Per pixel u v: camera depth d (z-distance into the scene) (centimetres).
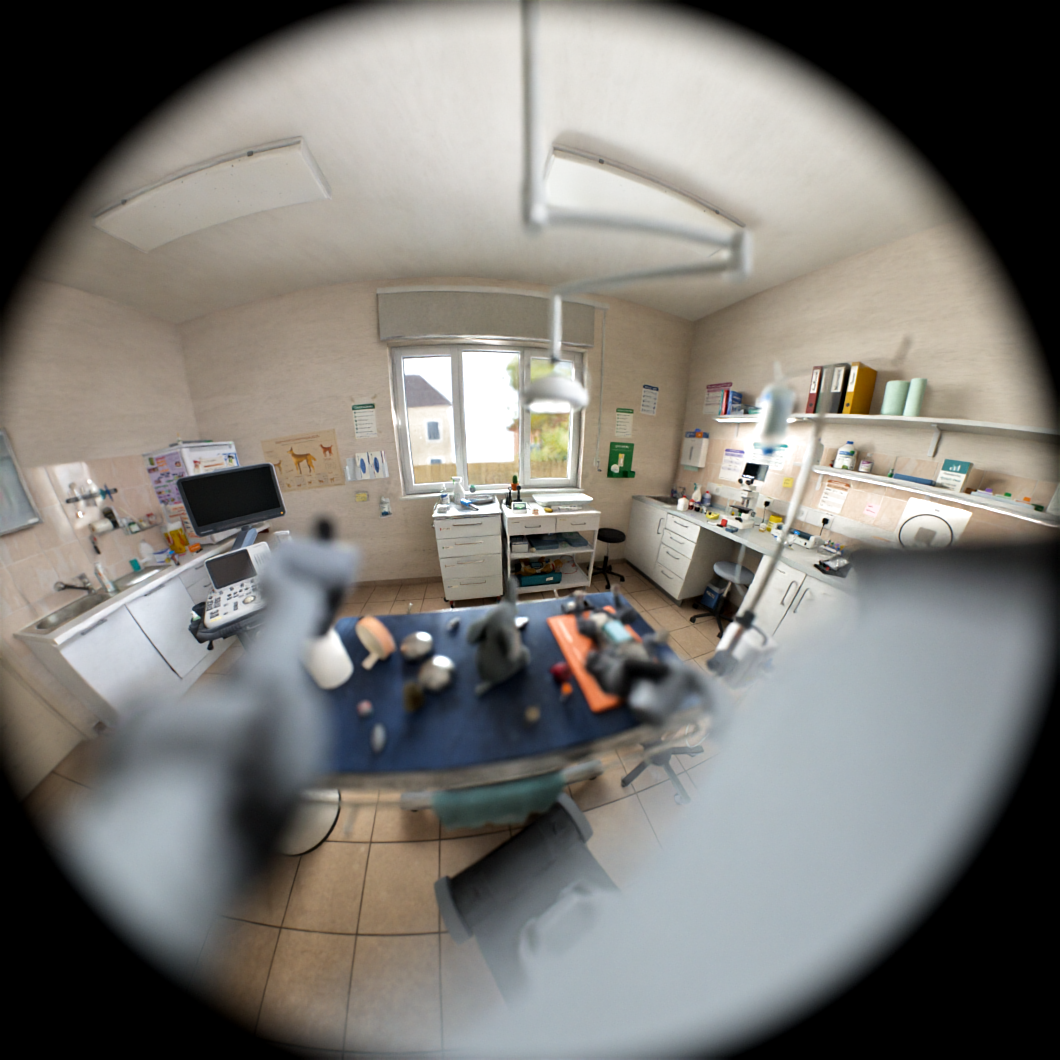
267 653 15.6
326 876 48.2
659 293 155.3
